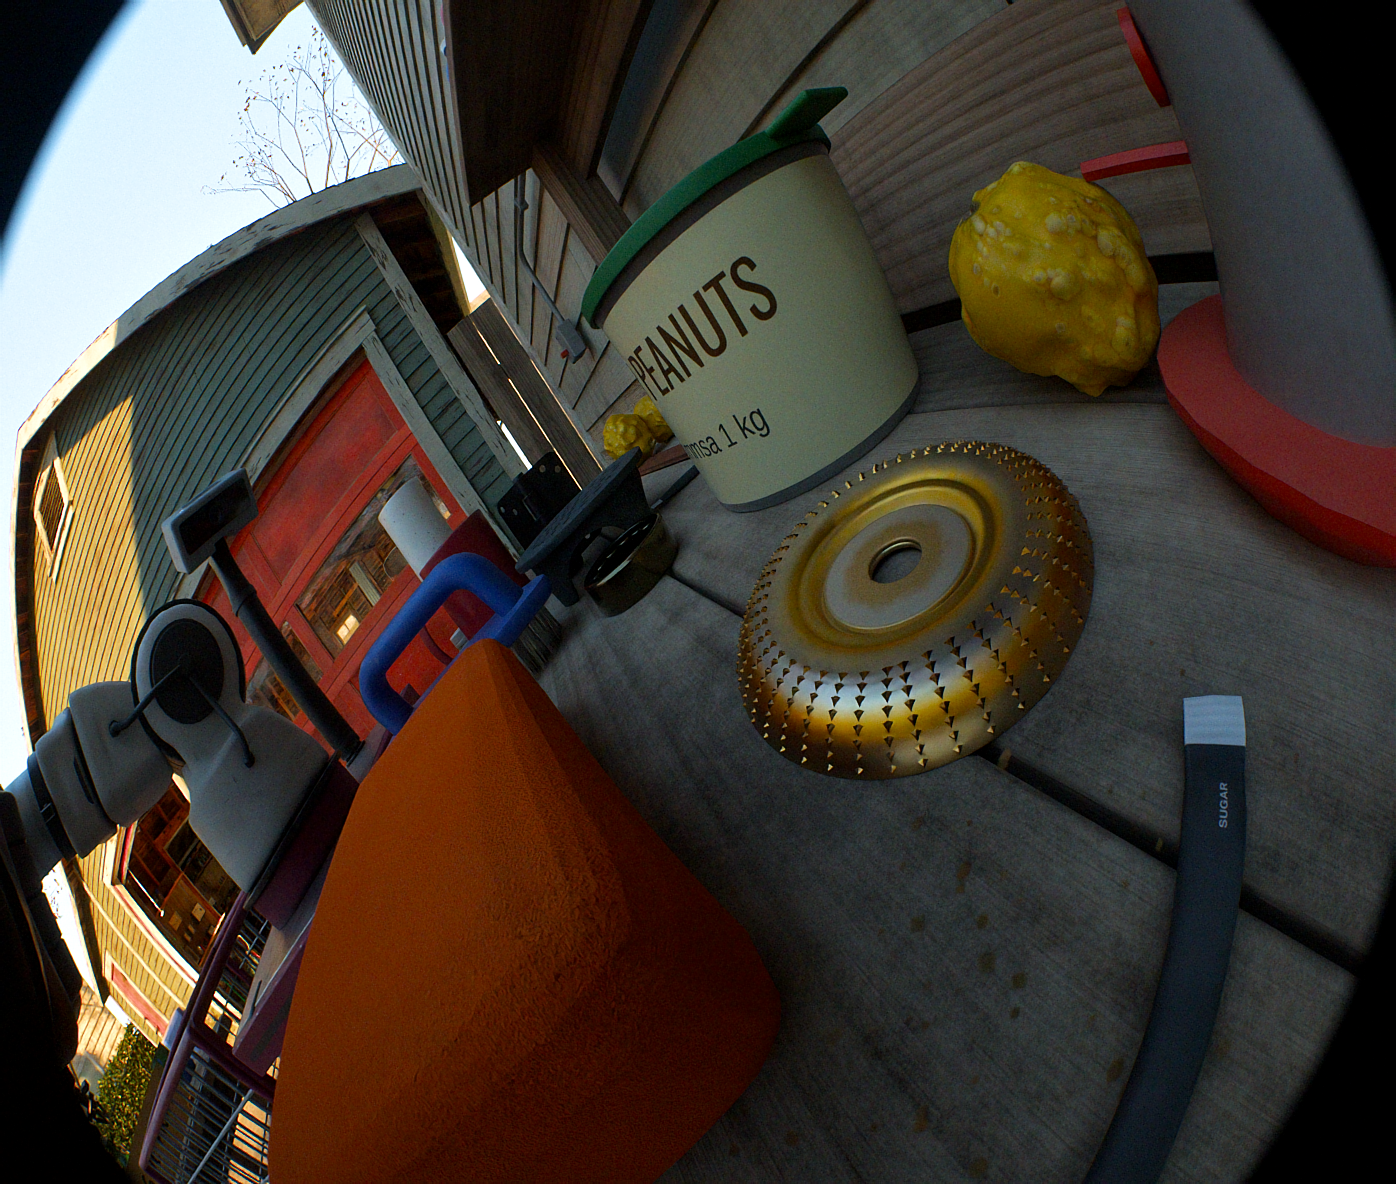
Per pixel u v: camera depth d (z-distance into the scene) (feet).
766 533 0.592
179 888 6.115
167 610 0.537
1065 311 0.234
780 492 0.662
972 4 0.333
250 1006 0.390
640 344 0.571
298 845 0.677
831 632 0.328
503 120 1.173
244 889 0.568
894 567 0.366
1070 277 0.213
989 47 0.314
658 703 0.468
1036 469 0.269
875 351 0.512
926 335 0.755
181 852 10.184
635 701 0.502
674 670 0.495
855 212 0.490
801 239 0.440
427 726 0.361
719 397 0.559
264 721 0.727
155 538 3.810
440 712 0.360
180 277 2.719
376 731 1.612
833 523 0.435
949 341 0.653
